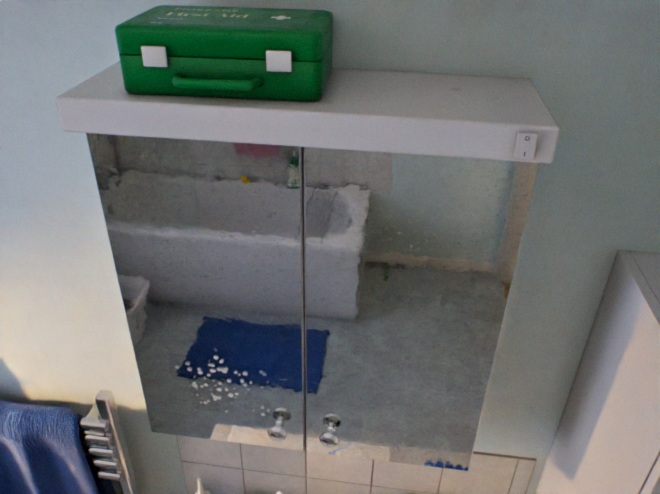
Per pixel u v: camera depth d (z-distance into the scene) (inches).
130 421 51.86
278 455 51.05
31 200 40.36
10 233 42.20
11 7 33.25
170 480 55.84
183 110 26.65
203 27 25.88
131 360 47.60
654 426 29.32
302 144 26.75
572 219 35.55
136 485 52.40
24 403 52.61
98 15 32.83
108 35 33.37
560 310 39.23
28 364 49.65
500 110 26.52
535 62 30.99
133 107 26.91
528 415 44.82
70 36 33.70
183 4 31.87
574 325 39.74
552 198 35.00
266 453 51.13
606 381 36.07
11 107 36.70
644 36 29.57
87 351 47.75
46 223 41.25
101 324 45.87
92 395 50.66
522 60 31.02
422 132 25.67
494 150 25.65
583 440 39.12
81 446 47.40
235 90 26.95
